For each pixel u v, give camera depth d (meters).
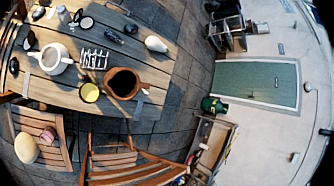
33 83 0.171
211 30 1.705
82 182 0.152
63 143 0.322
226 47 2.038
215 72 2.209
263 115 1.145
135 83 0.331
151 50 0.506
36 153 0.165
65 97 0.278
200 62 1.779
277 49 0.981
